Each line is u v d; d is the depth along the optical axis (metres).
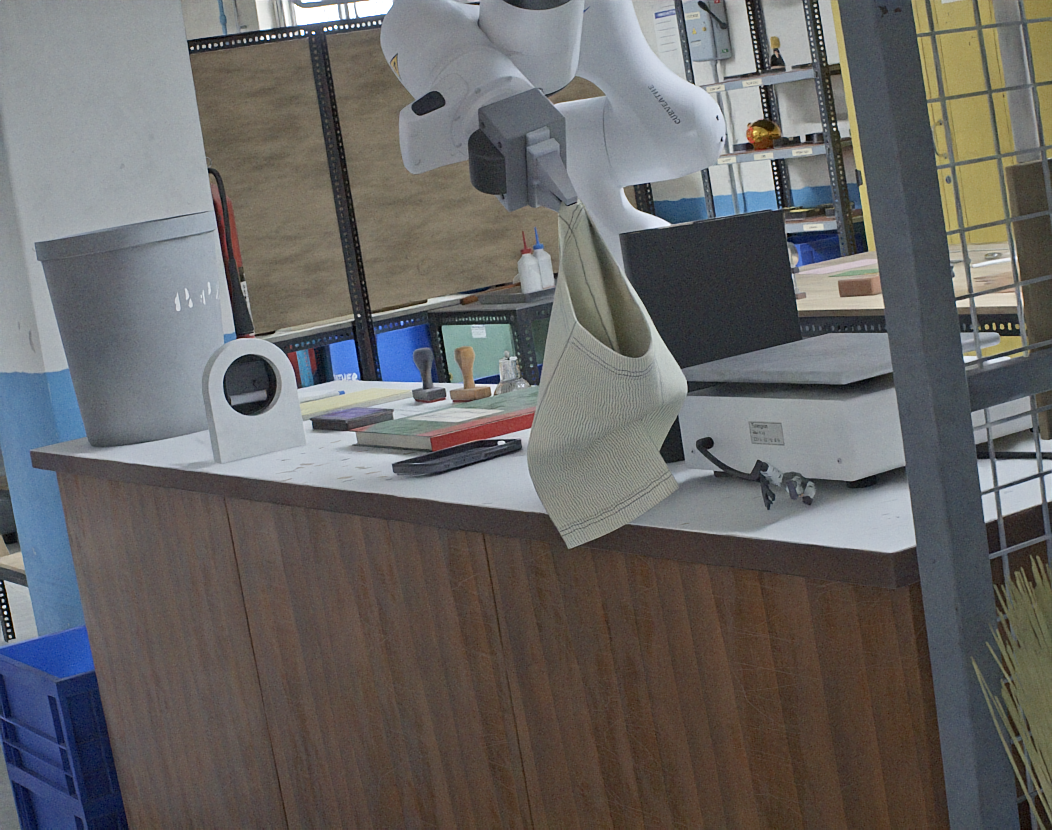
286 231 6.397
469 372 3.059
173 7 5.589
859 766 1.806
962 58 6.771
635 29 2.478
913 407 1.600
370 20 6.519
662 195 9.075
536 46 1.969
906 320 1.587
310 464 2.686
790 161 8.331
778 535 1.807
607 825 2.171
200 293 3.217
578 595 2.127
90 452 3.191
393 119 6.578
